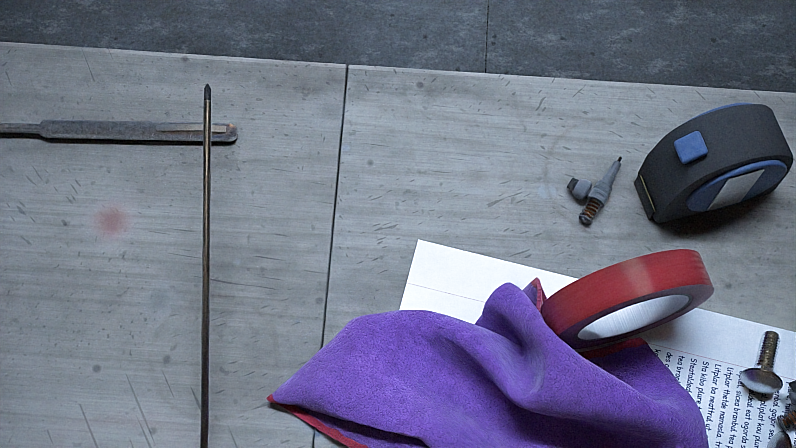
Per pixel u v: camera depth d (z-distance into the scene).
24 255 0.711
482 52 1.787
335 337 0.676
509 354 0.664
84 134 0.730
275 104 0.750
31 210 0.722
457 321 0.664
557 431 0.665
